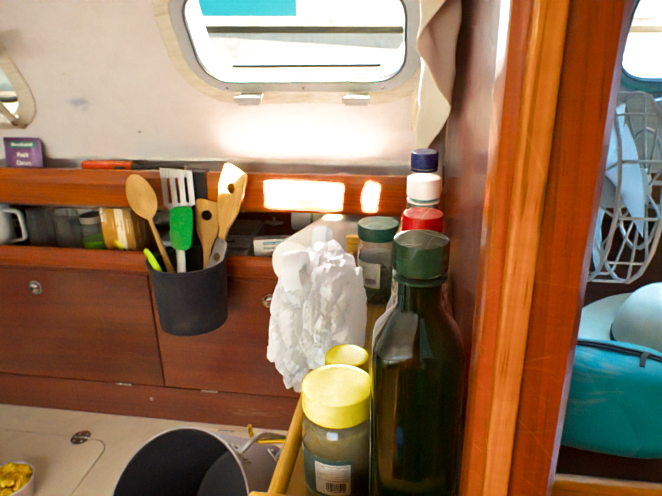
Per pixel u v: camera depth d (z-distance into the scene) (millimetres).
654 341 772
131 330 1264
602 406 604
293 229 1412
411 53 900
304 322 549
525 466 285
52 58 1008
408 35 876
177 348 1263
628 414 600
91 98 1071
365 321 741
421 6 597
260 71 991
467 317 477
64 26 952
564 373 262
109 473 1189
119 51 978
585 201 232
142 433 1303
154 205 1083
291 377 597
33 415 1371
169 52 959
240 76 987
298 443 482
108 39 961
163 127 1107
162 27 922
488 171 246
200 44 962
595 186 229
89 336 1289
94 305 1255
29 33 972
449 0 619
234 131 1091
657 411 592
